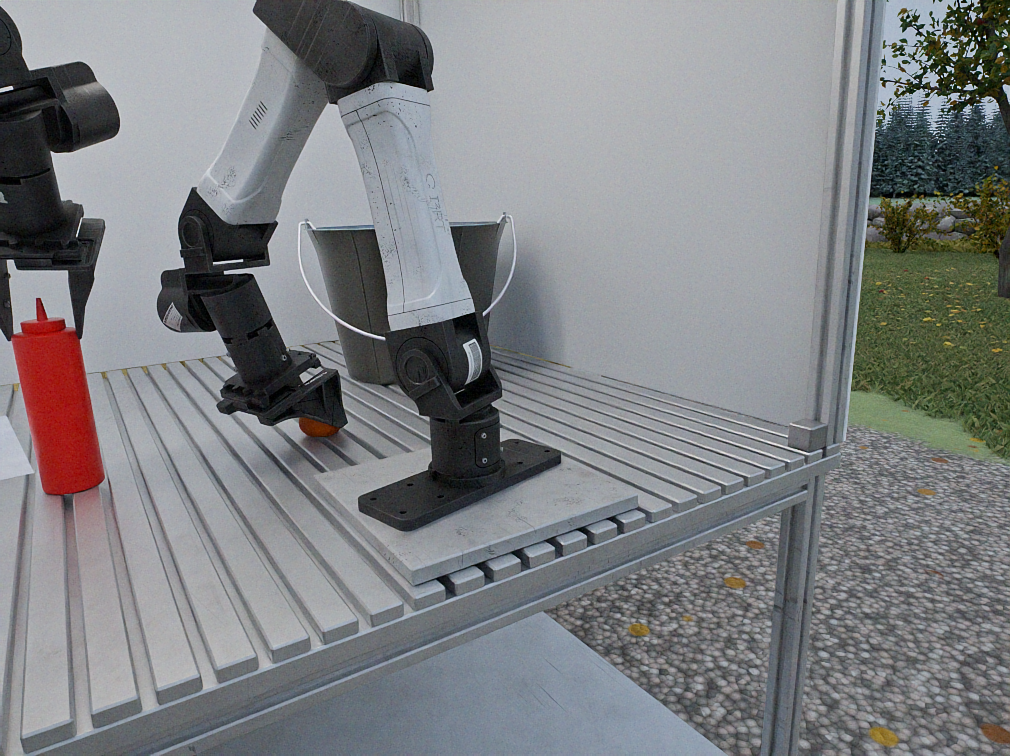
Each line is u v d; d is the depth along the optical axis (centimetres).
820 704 133.9
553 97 104.9
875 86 64.6
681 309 90.0
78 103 59.1
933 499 223.3
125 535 56.8
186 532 57.0
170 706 38.5
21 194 57.2
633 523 57.3
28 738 34.7
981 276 807.3
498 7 113.0
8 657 41.2
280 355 72.6
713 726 129.3
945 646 149.7
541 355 118.6
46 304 112.8
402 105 54.2
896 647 150.1
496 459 59.8
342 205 137.2
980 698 133.6
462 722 102.0
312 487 65.8
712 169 82.2
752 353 81.7
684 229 87.4
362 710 105.0
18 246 59.0
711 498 62.5
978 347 427.3
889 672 142.2
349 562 51.4
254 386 71.6
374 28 51.5
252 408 71.5
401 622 46.2
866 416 311.2
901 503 221.3
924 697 134.5
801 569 75.9
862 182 66.3
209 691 39.7
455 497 56.5
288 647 41.9
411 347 57.2
